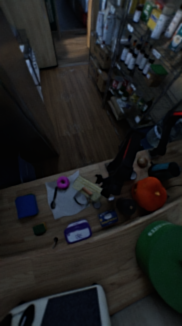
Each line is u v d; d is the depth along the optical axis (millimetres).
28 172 1217
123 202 660
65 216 737
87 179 826
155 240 212
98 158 1829
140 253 232
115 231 280
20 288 215
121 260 250
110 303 216
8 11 1460
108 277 235
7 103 583
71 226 620
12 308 204
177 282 181
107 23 1184
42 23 1639
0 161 1063
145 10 780
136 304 216
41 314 171
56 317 162
